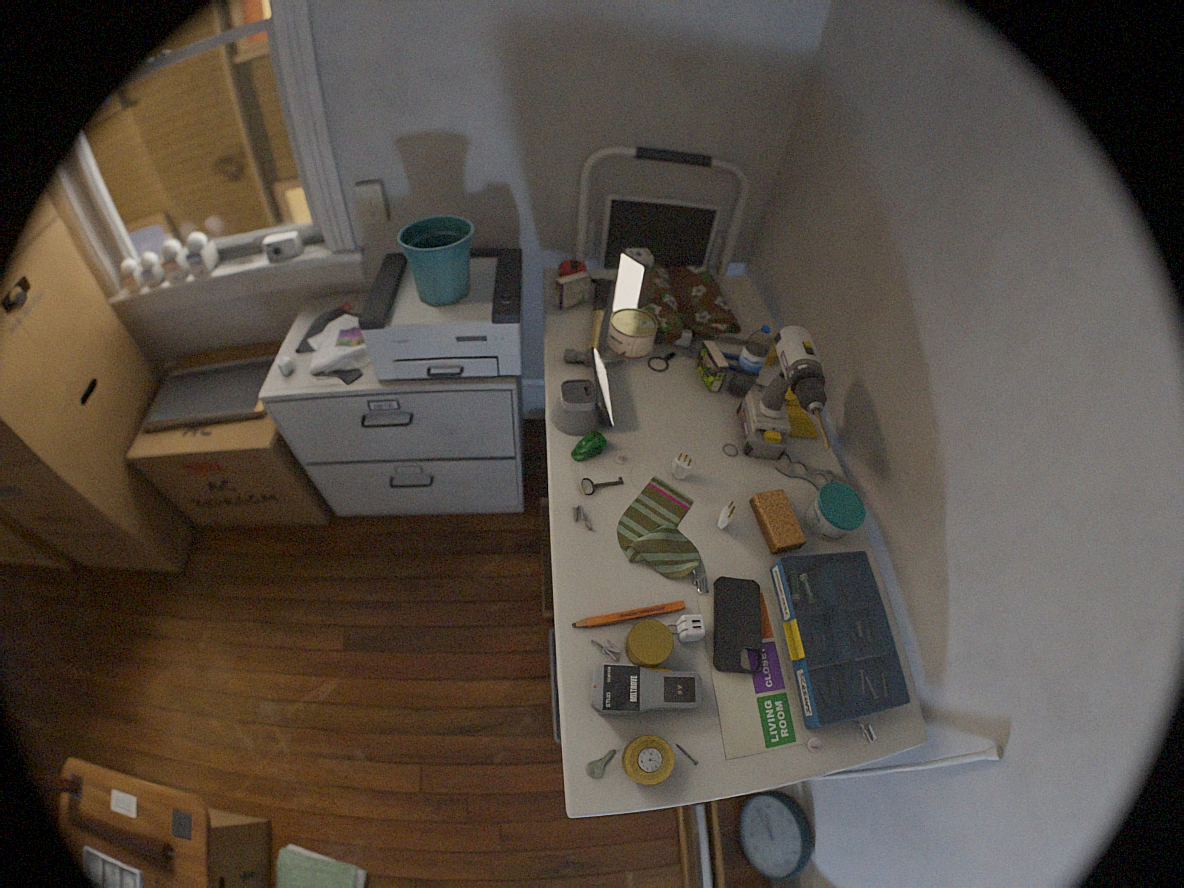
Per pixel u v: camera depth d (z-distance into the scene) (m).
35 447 0.687
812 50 0.728
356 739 1.154
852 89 0.665
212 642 1.229
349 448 1.211
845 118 0.716
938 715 0.611
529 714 1.251
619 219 1.113
